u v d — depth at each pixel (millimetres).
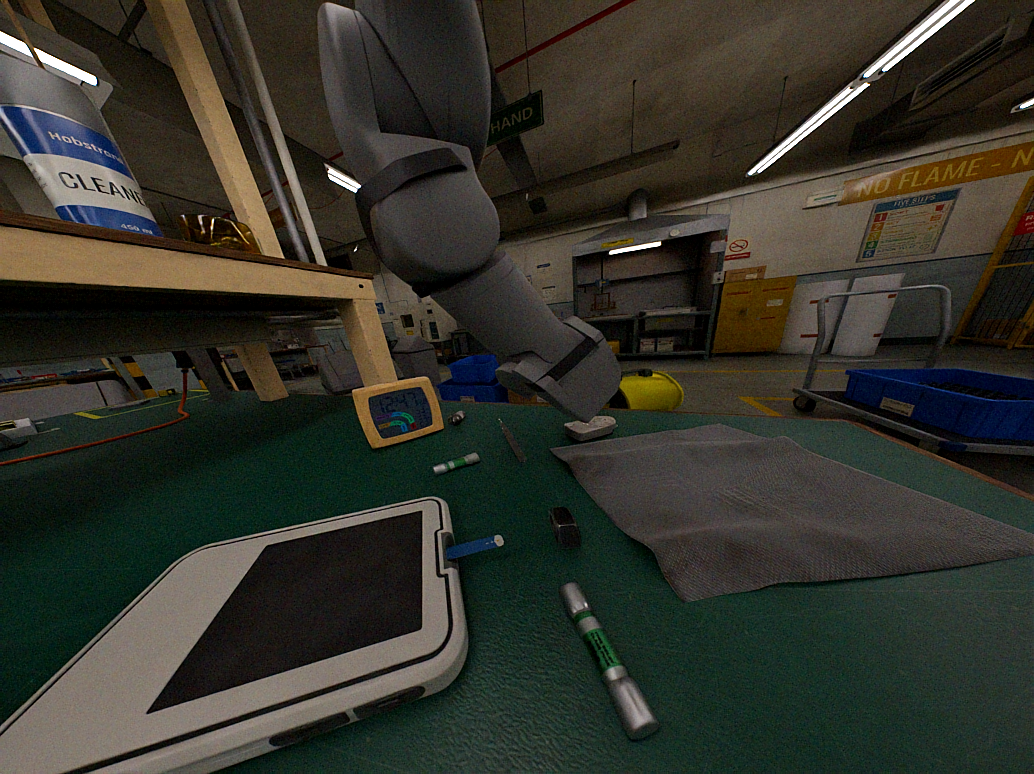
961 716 91
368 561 155
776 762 86
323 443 379
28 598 174
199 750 89
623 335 3898
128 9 1357
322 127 2244
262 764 96
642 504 202
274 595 140
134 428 553
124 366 1966
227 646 118
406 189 114
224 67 1685
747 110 2542
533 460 280
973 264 2486
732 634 120
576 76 1995
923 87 1951
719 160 2863
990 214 2352
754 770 85
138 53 1092
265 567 158
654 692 104
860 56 2064
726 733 93
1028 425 839
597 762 89
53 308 242
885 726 91
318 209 3675
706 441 279
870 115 2398
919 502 179
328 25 92
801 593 133
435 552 157
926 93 1956
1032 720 89
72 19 952
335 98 106
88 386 932
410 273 152
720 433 297
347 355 1285
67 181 237
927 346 2697
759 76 2159
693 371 2616
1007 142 2195
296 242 561
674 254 3276
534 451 299
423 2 91
